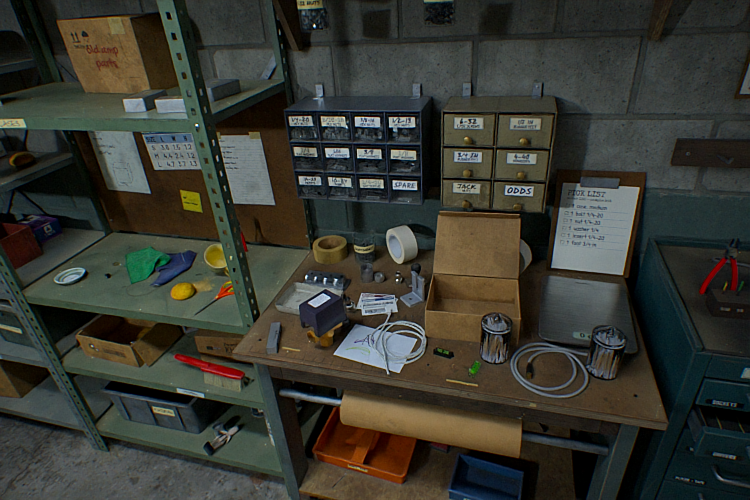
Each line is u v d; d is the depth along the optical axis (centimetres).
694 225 132.0
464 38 124.1
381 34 128.8
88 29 130.1
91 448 200.5
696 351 94.1
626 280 145.8
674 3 108.1
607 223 134.3
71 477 188.9
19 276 168.0
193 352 174.8
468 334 117.0
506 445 112.5
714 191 126.5
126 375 166.4
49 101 133.7
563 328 115.8
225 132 155.6
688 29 110.3
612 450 107.6
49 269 171.1
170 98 110.5
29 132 181.6
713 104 116.1
